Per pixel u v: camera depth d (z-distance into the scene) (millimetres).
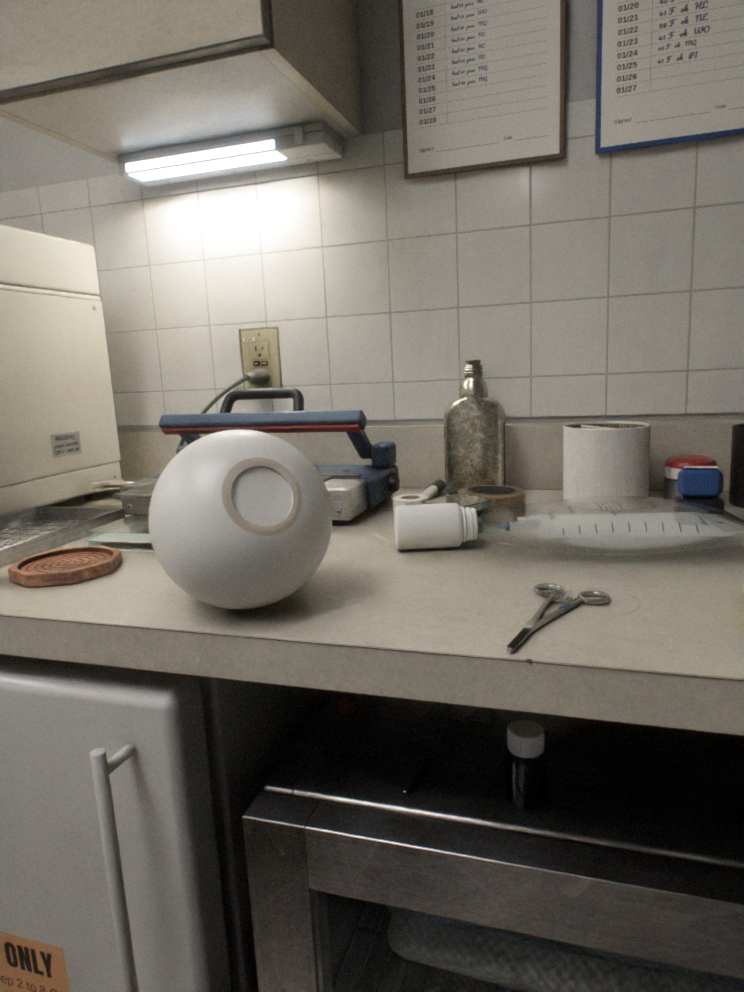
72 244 1023
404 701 761
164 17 725
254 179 1062
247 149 970
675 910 478
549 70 898
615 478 840
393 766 638
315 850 564
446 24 924
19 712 595
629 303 935
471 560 663
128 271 1162
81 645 551
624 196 911
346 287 1051
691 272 904
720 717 408
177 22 722
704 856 507
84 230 1172
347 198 1024
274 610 550
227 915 654
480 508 771
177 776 558
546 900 507
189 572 497
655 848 517
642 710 421
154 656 530
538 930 514
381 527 817
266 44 718
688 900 473
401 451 1060
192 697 570
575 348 968
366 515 887
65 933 634
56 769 595
